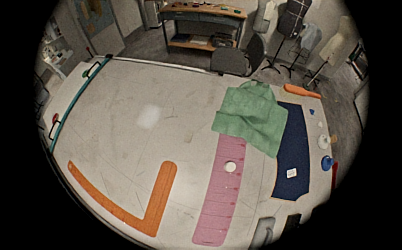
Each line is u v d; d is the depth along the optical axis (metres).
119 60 0.632
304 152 0.304
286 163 0.292
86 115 0.388
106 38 1.709
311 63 1.829
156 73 0.552
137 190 0.246
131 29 2.392
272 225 0.146
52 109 0.367
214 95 0.477
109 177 0.252
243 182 0.275
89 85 0.503
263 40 1.027
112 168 0.276
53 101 0.401
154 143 0.352
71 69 1.216
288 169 0.277
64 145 0.269
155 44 2.414
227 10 1.364
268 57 2.158
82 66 0.621
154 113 0.422
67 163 0.223
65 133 0.307
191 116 0.419
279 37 1.744
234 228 0.175
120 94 0.471
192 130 0.386
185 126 0.395
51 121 0.317
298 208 0.171
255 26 1.458
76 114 0.382
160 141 0.358
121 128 0.374
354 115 1.186
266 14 1.232
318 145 0.310
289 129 0.371
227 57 1.356
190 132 0.382
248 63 2.028
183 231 0.172
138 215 0.189
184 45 1.923
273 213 0.188
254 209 0.212
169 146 0.349
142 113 0.419
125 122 0.390
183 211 0.219
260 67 1.975
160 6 2.680
